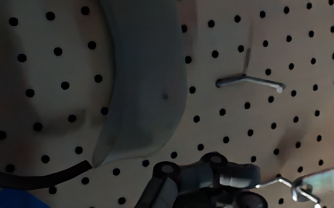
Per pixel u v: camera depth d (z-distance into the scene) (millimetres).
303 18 378
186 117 349
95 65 314
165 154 347
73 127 315
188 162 356
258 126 378
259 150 382
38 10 293
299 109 392
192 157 357
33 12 292
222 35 350
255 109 374
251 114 373
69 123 313
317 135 405
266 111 379
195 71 346
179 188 211
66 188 320
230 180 219
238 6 351
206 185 218
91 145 322
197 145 357
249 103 372
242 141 374
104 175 330
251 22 358
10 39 289
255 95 371
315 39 387
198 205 151
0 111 294
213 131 361
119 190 337
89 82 314
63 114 310
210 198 227
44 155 337
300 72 386
